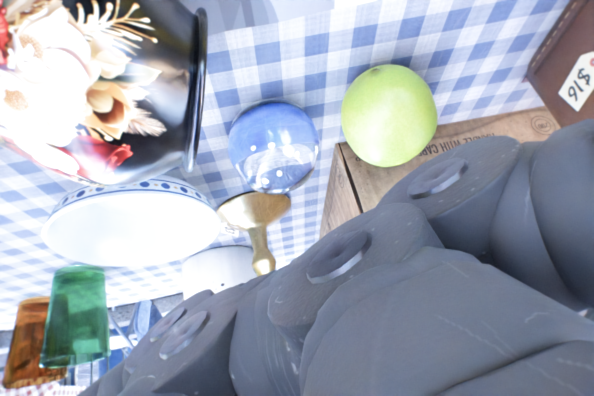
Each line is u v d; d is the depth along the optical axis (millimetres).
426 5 230
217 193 372
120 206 345
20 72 123
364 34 239
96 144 135
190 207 357
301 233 516
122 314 3095
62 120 128
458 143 343
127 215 360
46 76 122
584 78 250
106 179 153
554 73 274
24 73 123
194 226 370
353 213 329
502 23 257
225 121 282
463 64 285
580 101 257
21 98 126
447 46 265
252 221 397
